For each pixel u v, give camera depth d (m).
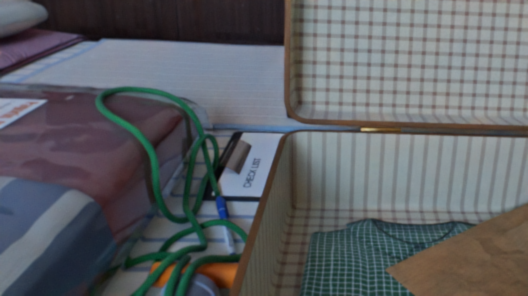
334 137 0.614
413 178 0.639
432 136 0.619
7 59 1.151
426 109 0.683
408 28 0.662
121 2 2.327
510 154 0.633
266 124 0.899
